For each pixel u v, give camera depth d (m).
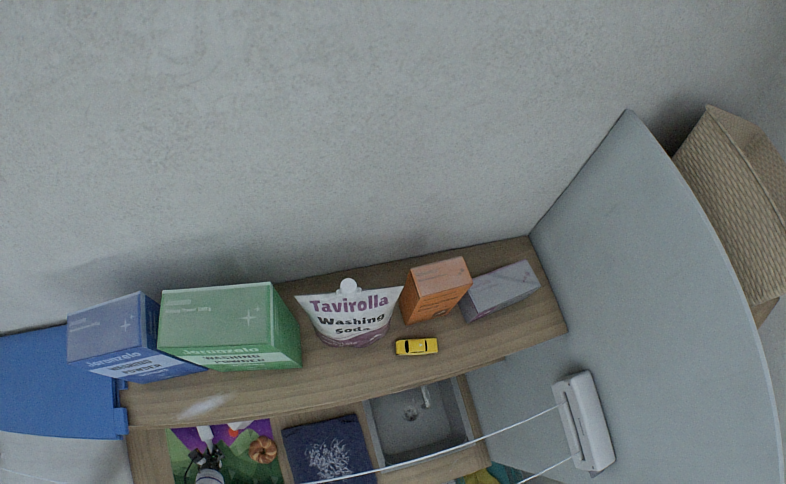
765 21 0.168
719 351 0.258
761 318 0.337
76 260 0.322
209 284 0.504
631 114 0.344
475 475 1.734
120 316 0.310
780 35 0.179
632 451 0.404
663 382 0.351
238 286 0.349
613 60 0.271
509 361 0.846
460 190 0.455
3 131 0.128
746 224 0.248
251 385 0.479
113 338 0.297
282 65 0.219
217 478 0.782
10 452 0.328
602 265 0.468
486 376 1.016
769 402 0.174
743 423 0.206
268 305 0.344
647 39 0.240
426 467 1.042
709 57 0.257
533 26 0.228
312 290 0.566
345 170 0.357
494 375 0.954
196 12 0.153
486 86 0.290
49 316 0.415
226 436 1.007
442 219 0.519
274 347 0.340
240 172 0.310
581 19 0.221
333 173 0.356
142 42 0.152
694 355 0.298
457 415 1.181
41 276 0.312
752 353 0.208
